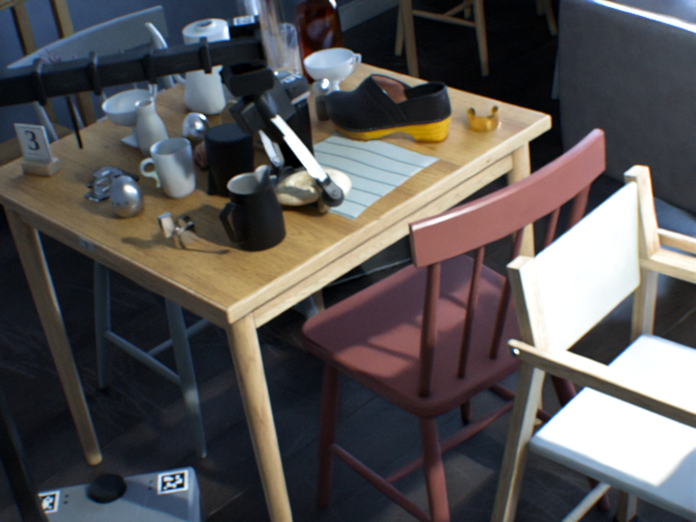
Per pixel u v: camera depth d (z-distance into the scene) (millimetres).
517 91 4258
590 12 2899
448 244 1930
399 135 2410
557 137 3932
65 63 1961
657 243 1980
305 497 2675
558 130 3972
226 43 1959
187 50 1951
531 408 1856
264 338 3204
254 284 2021
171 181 2276
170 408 3005
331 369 2430
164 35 2921
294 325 3236
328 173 2207
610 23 2855
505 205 1950
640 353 2045
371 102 2366
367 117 2373
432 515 2273
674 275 1951
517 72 4389
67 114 4199
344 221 2156
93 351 3257
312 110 2561
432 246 1921
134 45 2897
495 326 2190
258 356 2087
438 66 4526
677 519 2479
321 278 2153
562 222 3494
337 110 2403
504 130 2369
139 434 2935
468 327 2113
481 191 3704
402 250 3398
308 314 2942
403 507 2362
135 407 3027
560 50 3035
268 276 2036
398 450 2765
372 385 2245
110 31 2852
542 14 4794
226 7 4524
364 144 2396
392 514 2596
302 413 2921
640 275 2005
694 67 2686
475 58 4542
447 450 2492
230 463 2803
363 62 4649
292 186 2205
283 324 3246
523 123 2383
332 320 2415
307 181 2227
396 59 4632
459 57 4570
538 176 1976
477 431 2529
